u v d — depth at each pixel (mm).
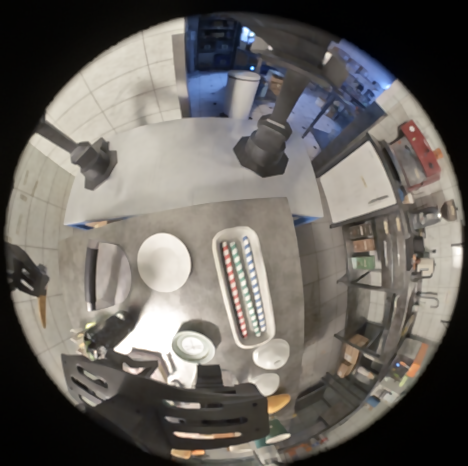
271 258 285
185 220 270
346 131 691
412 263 404
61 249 199
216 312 258
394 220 538
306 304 1200
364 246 989
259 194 424
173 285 242
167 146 402
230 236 270
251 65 1428
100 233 235
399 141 348
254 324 251
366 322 1102
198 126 429
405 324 395
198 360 222
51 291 262
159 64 159
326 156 1065
